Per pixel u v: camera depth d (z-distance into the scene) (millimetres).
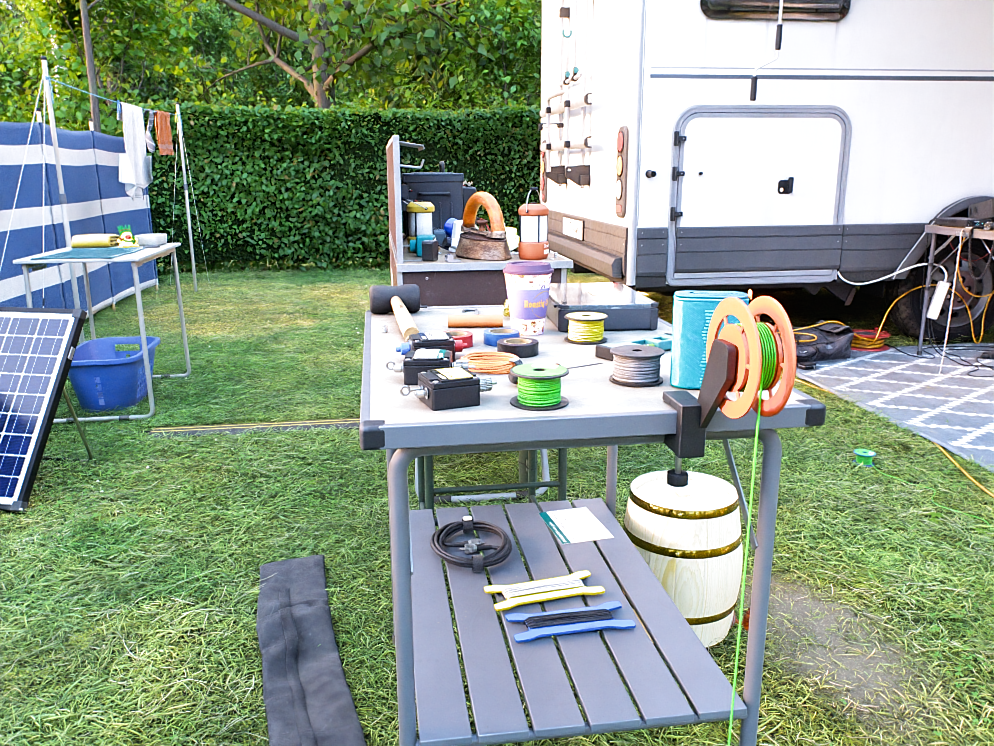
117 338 3752
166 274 7454
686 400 922
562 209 5623
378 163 7601
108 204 5820
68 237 3985
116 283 5922
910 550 2128
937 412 3322
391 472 926
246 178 7435
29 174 4440
